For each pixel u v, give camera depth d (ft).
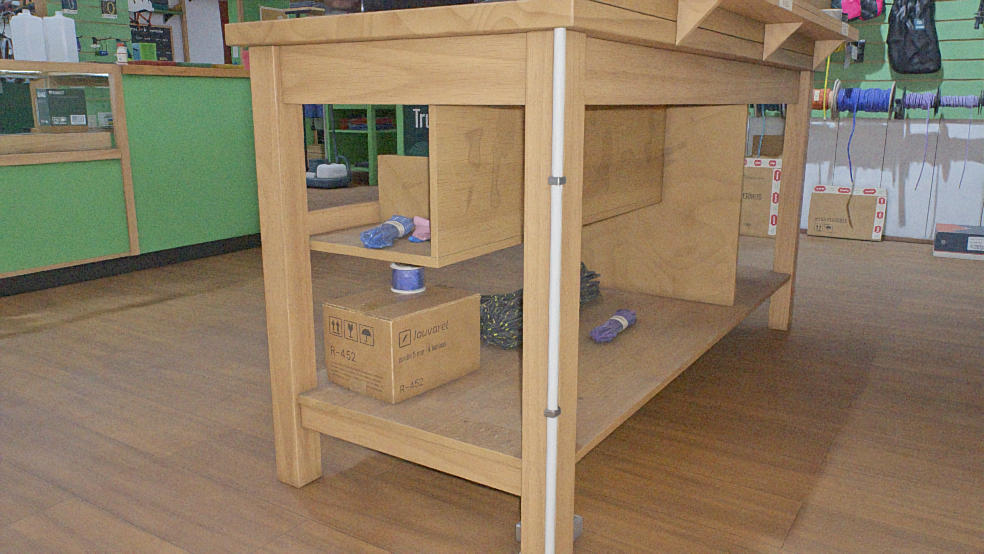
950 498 4.949
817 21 5.880
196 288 10.471
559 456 3.904
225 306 9.554
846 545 4.422
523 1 3.403
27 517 4.706
